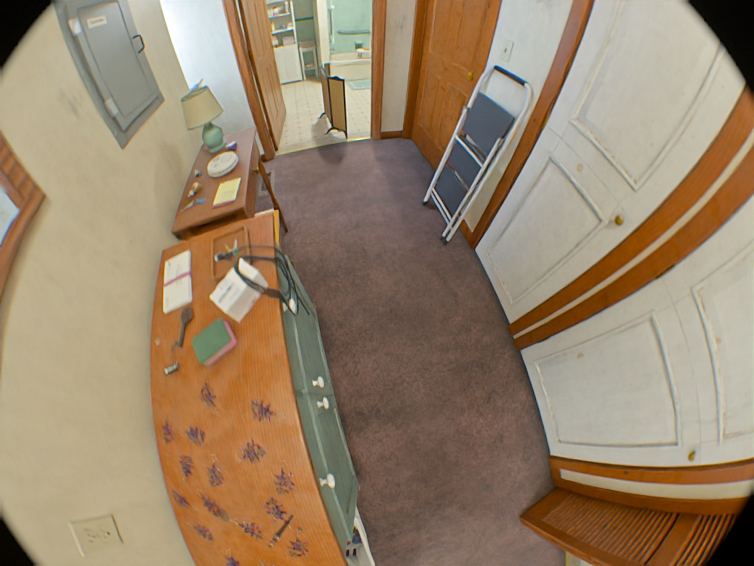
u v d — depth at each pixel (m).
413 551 0.801
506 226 1.175
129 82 0.304
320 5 1.673
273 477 0.363
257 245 0.555
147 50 0.323
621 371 0.577
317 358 0.975
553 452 0.964
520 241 1.097
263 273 0.547
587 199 0.626
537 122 0.696
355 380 1.221
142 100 0.398
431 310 1.387
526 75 0.621
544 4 0.292
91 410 0.227
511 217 1.106
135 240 0.479
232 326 0.491
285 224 1.548
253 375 0.449
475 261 1.533
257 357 0.465
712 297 0.195
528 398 1.157
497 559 0.716
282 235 1.604
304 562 0.278
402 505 0.936
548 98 0.580
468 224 1.546
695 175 0.173
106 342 0.328
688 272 0.281
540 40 0.442
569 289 0.817
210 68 1.022
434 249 1.564
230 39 0.876
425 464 1.033
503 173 1.053
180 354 0.457
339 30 2.500
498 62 0.712
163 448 0.357
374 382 1.218
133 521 0.179
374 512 0.919
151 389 0.414
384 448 1.074
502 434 1.080
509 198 1.081
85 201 0.275
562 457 0.884
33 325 0.132
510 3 0.410
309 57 2.873
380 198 1.753
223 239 0.584
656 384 0.403
